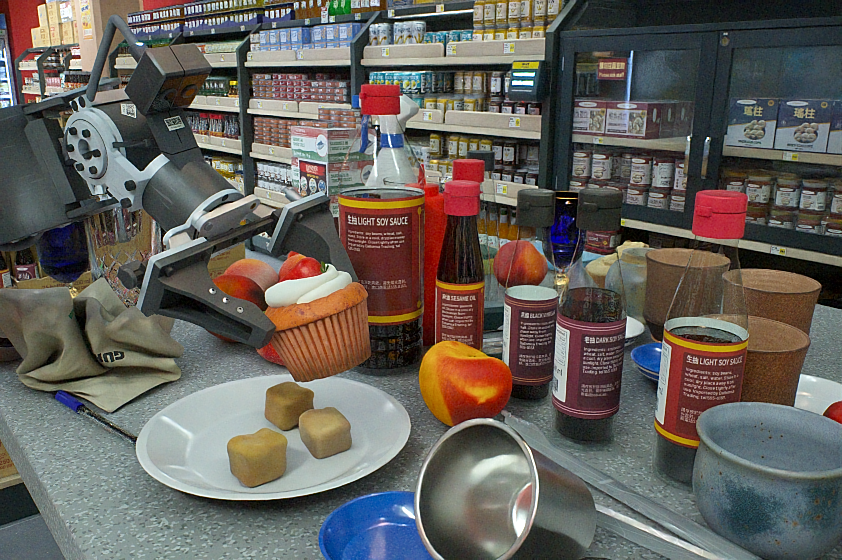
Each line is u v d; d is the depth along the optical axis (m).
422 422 0.609
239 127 5.060
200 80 0.500
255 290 0.769
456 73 3.489
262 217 0.542
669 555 0.423
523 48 2.879
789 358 0.516
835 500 0.396
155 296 0.451
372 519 0.458
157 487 0.511
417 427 0.600
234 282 0.765
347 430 0.535
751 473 0.400
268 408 0.581
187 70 0.482
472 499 0.429
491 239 3.236
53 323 0.639
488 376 0.566
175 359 0.741
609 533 0.462
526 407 0.638
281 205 4.607
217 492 0.461
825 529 0.397
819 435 0.447
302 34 4.156
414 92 3.471
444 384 0.570
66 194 0.531
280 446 0.504
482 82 3.387
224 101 5.020
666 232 2.505
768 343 0.579
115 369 0.707
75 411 0.617
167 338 0.679
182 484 0.469
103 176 0.520
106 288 0.735
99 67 0.506
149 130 0.528
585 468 0.509
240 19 4.920
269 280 0.847
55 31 8.480
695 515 0.482
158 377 0.678
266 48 4.491
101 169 0.514
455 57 3.168
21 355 0.679
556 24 2.711
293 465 0.525
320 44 4.023
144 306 0.462
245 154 4.813
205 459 0.532
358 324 0.483
